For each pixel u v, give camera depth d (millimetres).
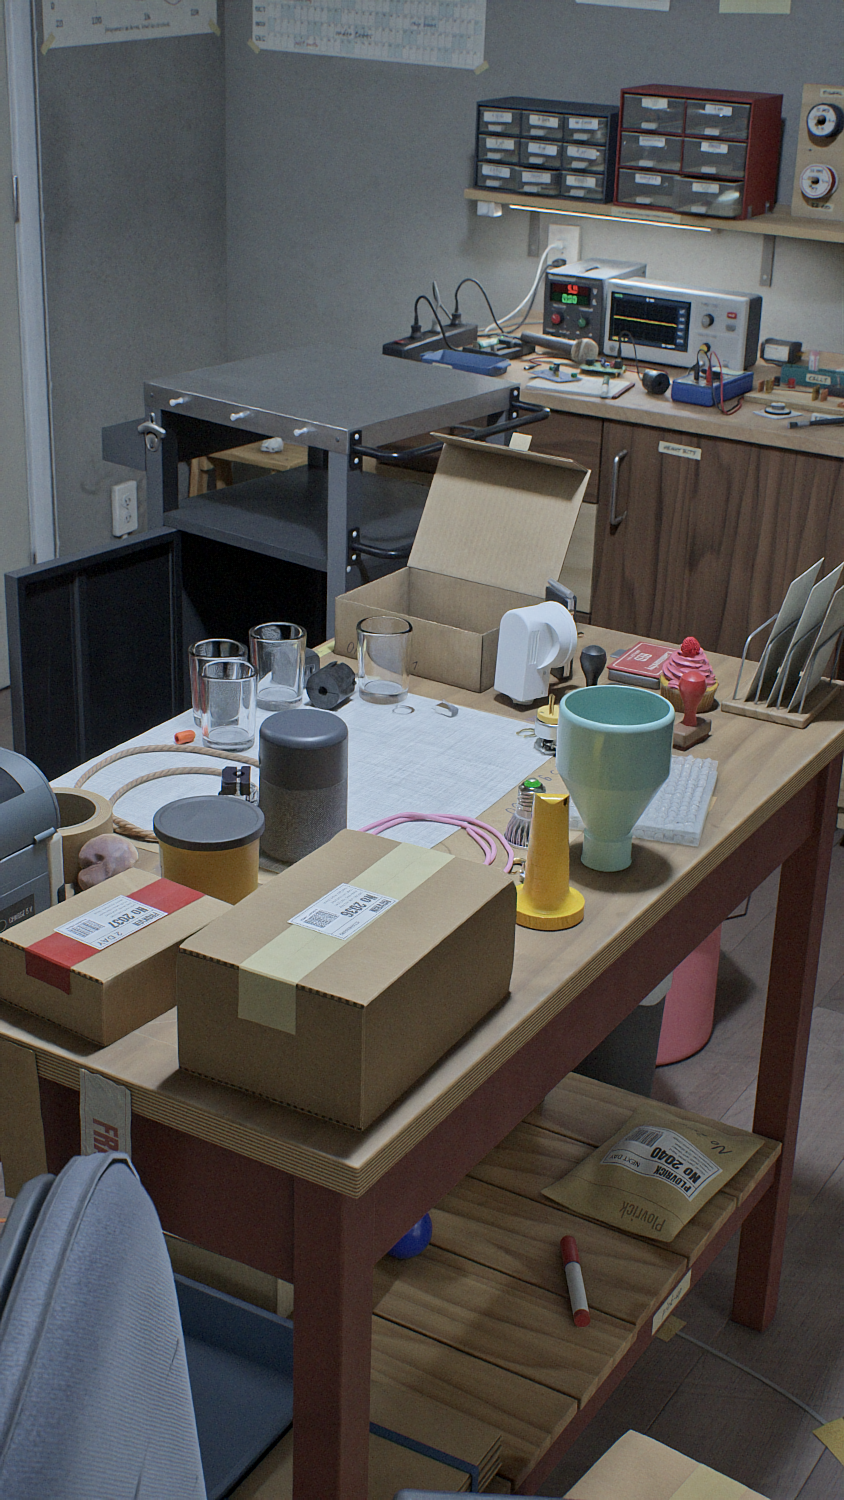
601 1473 1828
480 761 2060
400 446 4035
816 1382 2497
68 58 4209
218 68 4643
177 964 1481
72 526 4567
